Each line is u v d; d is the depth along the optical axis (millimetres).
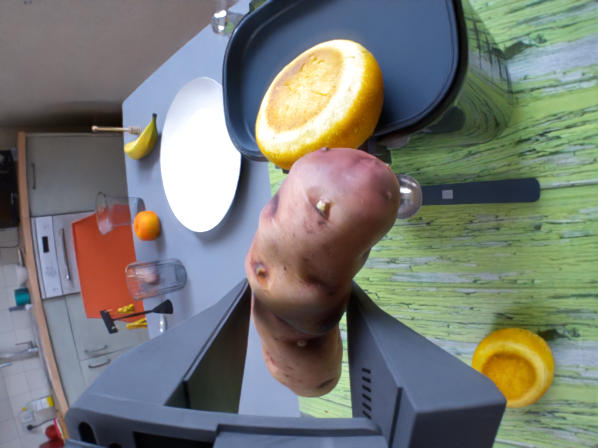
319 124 154
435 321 336
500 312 290
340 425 57
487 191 279
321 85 166
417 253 343
